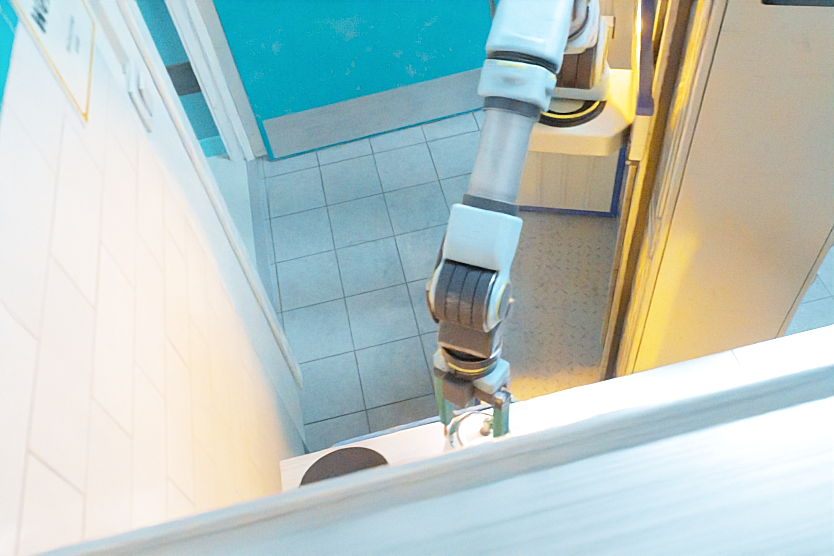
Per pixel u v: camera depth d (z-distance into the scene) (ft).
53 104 2.633
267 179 8.999
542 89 2.492
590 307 6.883
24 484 1.869
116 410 2.560
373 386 7.205
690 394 1.061
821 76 3.001
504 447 1.041
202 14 7.650
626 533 0.994
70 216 2.553
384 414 7.019
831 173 3.384
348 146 9.209
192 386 3.537
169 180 4.168
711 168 3.491
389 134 9.270
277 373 6.257
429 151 9.029
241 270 5.711
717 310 4.340
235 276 5.420
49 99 2.608
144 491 2.642
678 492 1.020
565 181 7.201
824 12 2.785
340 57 8.255
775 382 1.066
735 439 1.056
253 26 7.709
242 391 4.583
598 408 3.680
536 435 1.045
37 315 2.147
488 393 2.830
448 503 1.040
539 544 0.996
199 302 4.038
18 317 2.034
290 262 8.207
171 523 1.018
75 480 2.144
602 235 7.364
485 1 8.174
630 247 4.726
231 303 4.863
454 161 8.891
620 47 5.921
